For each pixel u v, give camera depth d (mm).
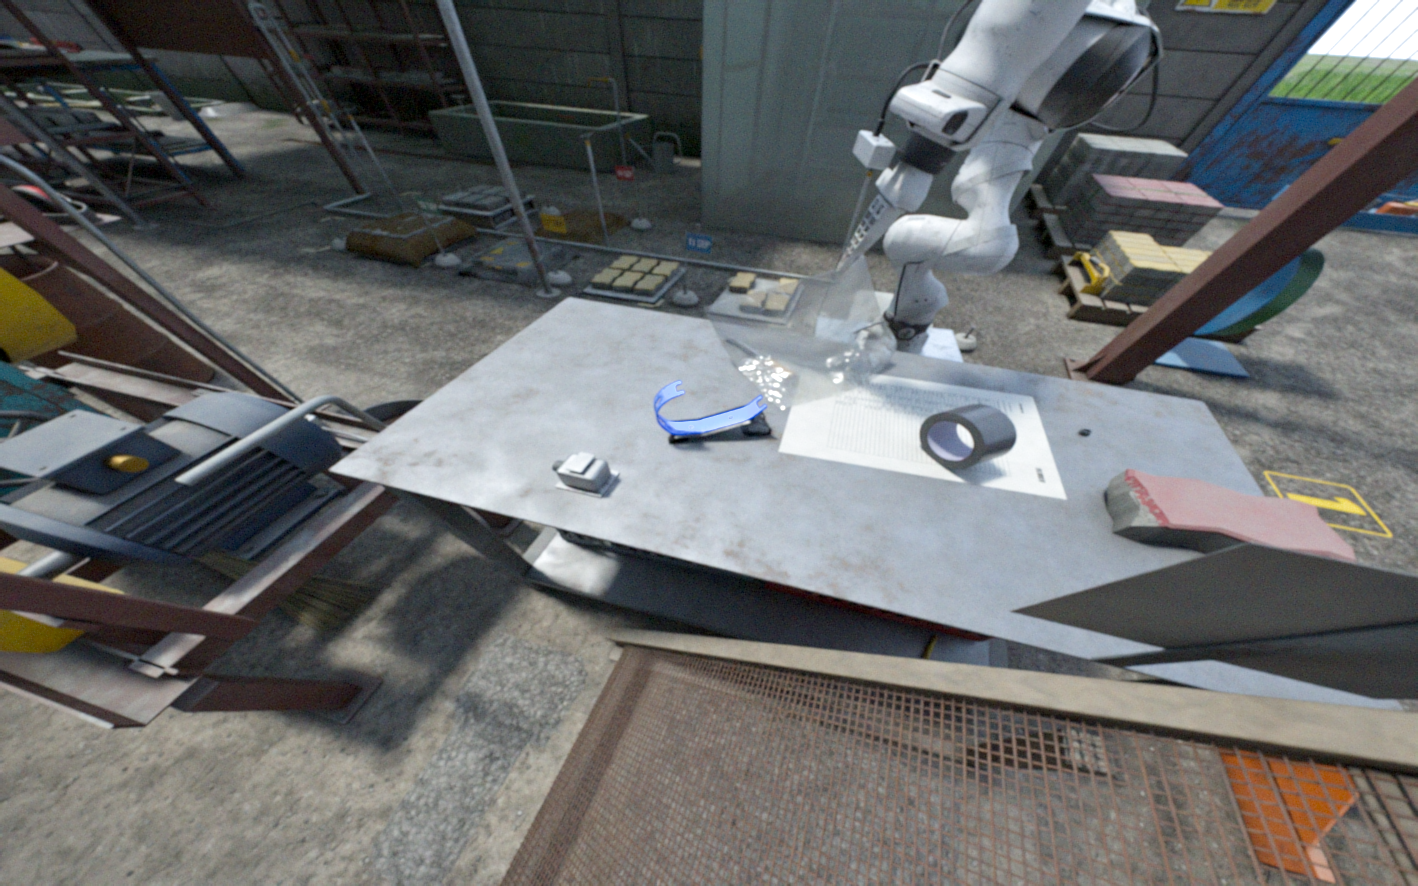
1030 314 2580
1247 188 3965
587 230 3033
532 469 621
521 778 958
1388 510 1608
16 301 737
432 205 2377
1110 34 412
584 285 2615
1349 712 294
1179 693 355
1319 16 3060
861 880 824
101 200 2907
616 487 604
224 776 940
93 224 1152
